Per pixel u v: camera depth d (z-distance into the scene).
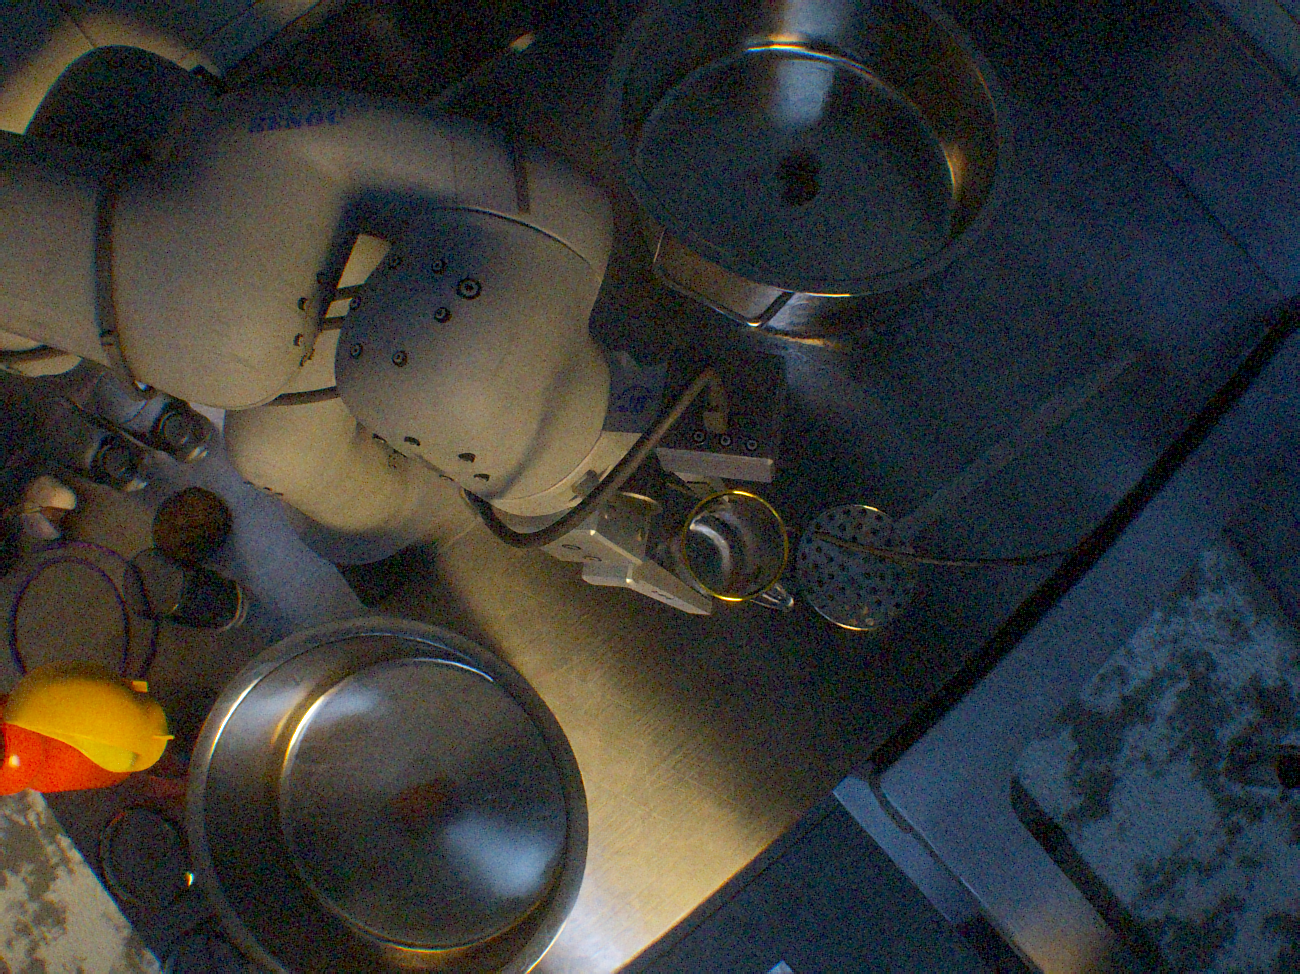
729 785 0.819
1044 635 0.838
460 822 0.814
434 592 0.852
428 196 0.365
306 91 0.359
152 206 0.338
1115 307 0.895
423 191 0.364
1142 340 0.889
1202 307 0.896
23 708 0.577
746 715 0.830
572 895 0.661
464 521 0.837
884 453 0.871
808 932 1.599
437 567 0.856
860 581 0.845
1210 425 0.888
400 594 0.852
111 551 0.857
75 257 0.335
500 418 0.350
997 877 0.799
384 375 0.341
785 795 0.817
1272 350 0.901
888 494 0.864
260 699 0.722
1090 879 0.985
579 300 0.373
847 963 1.587
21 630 0.848
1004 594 0.846
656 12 0.814
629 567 0.483
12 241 0.333
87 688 0.599
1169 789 1.001
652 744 0.827
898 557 0.847
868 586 0.844
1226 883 0.977
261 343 0.352
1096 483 0.863
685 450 0.378
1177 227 0.912
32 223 0.333
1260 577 1.041
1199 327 0.891
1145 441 0.870
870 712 0.829
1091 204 0.916
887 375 0.884
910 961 1.585
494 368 0.341
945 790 0.815
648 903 0.801
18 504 0.813
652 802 0.818
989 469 0.863
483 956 0.754
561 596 0.851
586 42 0.954
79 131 0.429
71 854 1.038
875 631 0.842
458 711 0.832
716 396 0.353
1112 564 0.849
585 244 0.370
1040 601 1.520
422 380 0.337
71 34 0.592
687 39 0.889
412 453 0.367
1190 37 0.775
